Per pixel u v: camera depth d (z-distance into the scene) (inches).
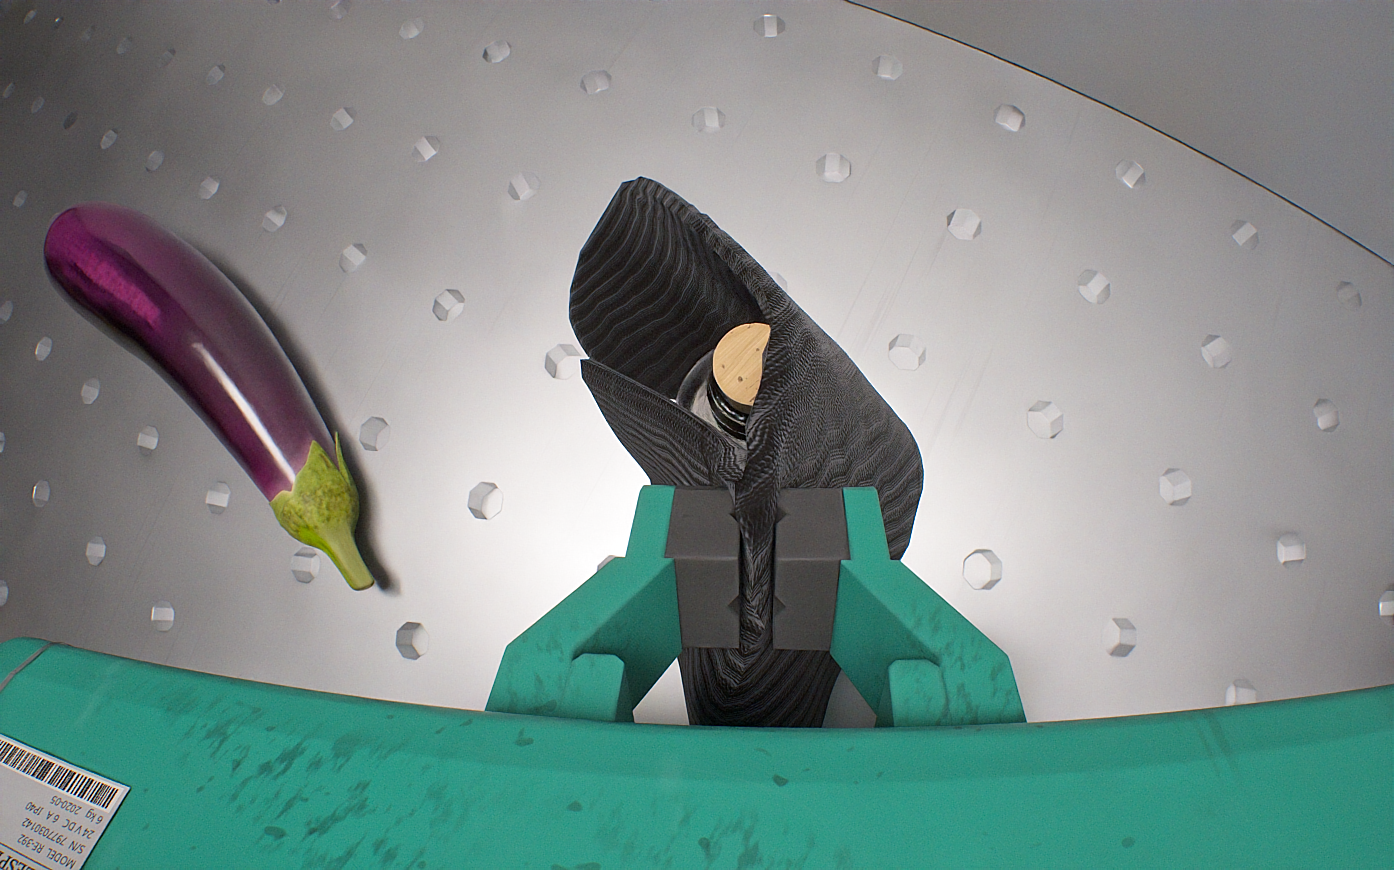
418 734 2.36
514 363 9.56
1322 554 7.88
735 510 3.83
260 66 11.54
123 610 9.38
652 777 2.21
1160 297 8.89
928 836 1.99
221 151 11.15
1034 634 8.14
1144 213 9.18
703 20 10.60
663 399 4.75
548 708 2.80
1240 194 9.10
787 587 3.69
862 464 5.60
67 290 8.65
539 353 9.56
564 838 2.04
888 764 2.22
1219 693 7.68
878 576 3.42
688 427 4.58
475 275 9.93
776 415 4.23
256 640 9.06
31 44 13.17
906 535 6.81
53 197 11.61
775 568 3.70
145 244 8.64
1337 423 8.26
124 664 2.58
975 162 9.58
